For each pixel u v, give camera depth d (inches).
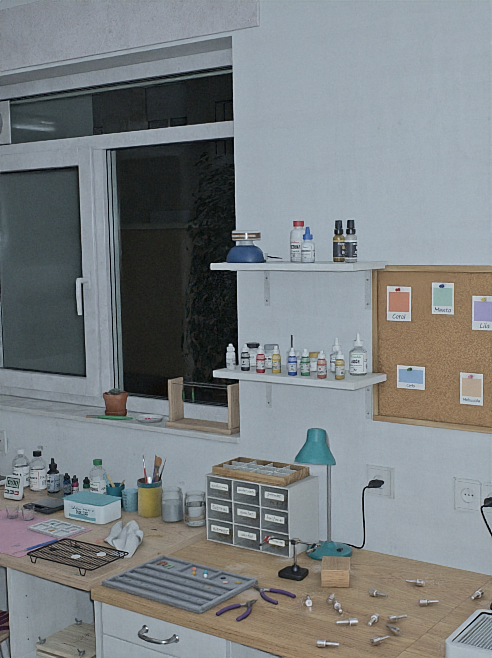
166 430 117.16
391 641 78.40
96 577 94.40
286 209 104.30
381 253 97.91
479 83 90.02
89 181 128.35
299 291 104.32
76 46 120.11
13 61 127.27
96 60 119.89
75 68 125.31
